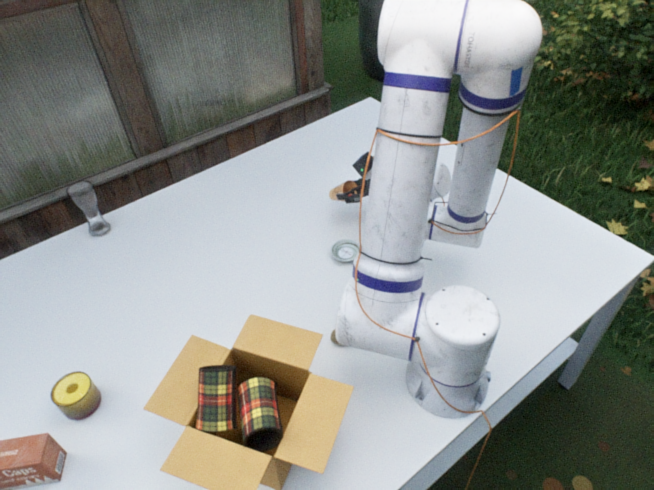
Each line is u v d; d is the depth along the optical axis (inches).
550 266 59.88
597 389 81.07
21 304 58.47
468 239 53.34
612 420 77.42
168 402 41.61
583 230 63.97
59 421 48.16
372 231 41.53
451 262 60.85
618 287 57.33
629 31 123.45
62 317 56.92
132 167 75.62
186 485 43.60
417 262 42.60
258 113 85.03
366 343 43.81
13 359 53.24
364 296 42.62
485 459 73.84
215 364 44.28
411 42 36.16
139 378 51.09
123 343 54.16
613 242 62.32
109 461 45.30
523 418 78.03
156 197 71.49
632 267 59.37
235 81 79.91
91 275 61.30
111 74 67.52
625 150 122.44
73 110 67.59
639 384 81.48
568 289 57.35
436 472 63.76
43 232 73.38
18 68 61.14
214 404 39.85
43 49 61.60
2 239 70.34
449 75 37.48
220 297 58.18
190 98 76.85
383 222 40.62
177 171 81.26
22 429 47.74
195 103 77.82
